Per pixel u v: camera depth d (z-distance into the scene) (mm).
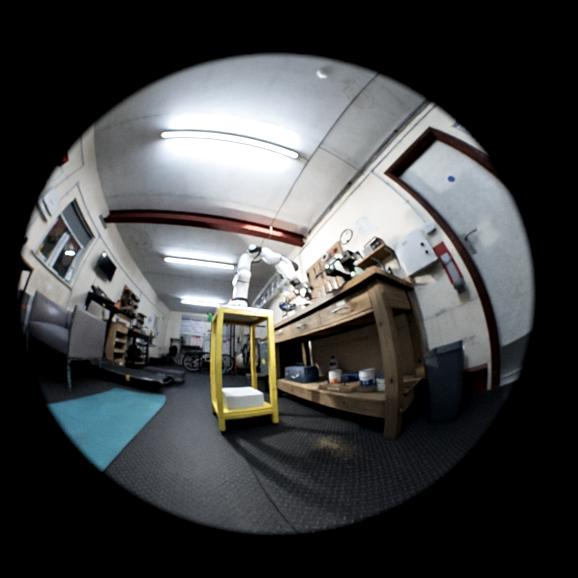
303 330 1193
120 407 465
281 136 949
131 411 491
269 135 934
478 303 355
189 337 5875
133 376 1036
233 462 322
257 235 2182
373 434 419
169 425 525
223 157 1134
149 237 2062
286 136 949
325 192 1659
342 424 628
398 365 468
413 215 782
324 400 811
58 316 416
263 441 528
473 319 378
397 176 879
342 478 183
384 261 1090
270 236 2218
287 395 1514
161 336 4912
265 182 1526
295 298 2520
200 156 1056
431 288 693
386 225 1049
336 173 1365
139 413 517
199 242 2437
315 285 2000
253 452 417
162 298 4672
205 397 1298
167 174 1144
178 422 600
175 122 542
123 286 2265
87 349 574
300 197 1757
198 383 2001
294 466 305
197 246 2527
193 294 4499
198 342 5937
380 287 628
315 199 1780
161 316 4929
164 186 1290
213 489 136
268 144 1017
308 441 502
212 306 5617
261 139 976
